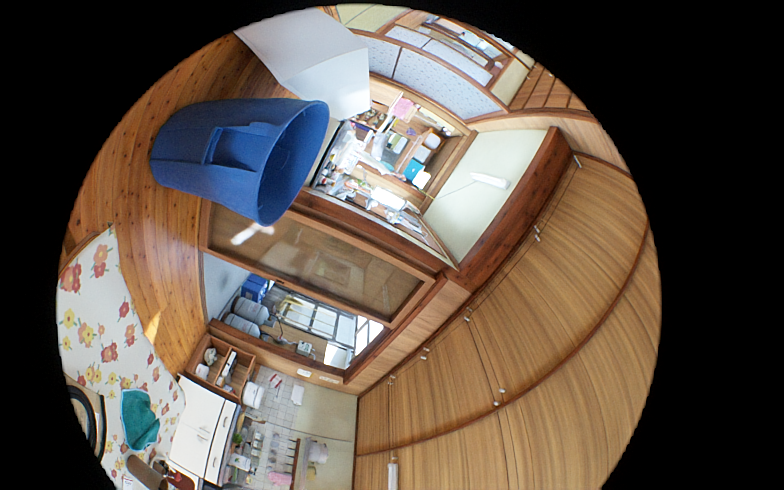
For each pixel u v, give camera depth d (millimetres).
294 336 3137
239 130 321
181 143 315
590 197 416
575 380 477
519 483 446
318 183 1221
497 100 665
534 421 615
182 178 442
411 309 1571
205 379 1744
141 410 213
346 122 850
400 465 1379
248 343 2134
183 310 1295
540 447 484
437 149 2907
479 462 783
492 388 1011
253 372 2199
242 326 2391
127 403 163
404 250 1324
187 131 294
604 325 373
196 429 1085
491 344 1170
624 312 235
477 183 1494
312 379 2567
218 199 546
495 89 937
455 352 1489
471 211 1513
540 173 719
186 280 1218
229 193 509
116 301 144
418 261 1371
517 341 966
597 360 373
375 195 1848
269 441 1790
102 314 106
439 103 1402
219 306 2179
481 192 1411
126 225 366
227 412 1389
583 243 552
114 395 120
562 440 381
